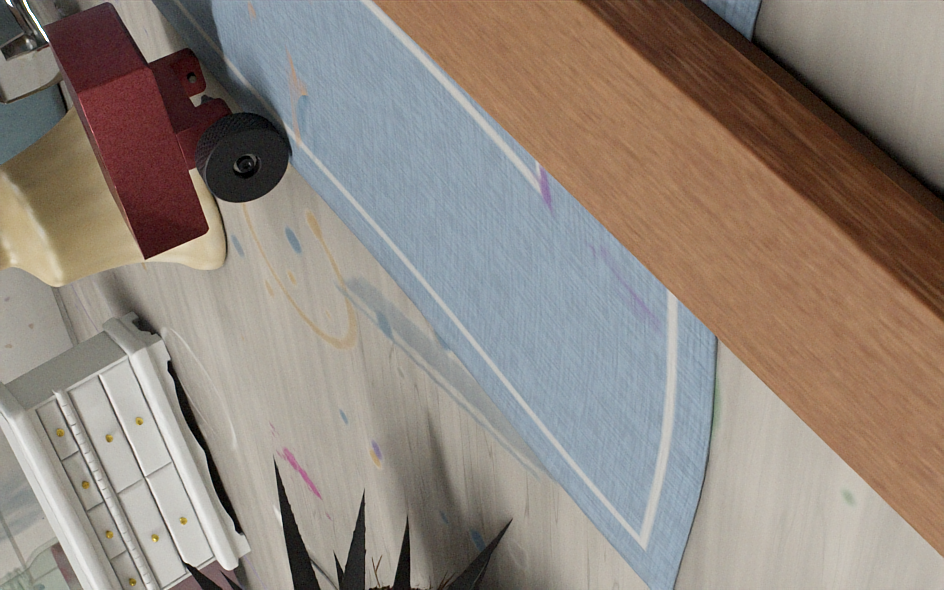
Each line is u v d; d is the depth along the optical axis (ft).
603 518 1.226
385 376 1.520
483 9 0.874
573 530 1.306
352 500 1.852
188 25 1.479
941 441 0.713
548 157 0.895
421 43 0.961
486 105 0.929
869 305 0.708
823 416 0.786
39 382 2.286
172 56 1.490
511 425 1.306
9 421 2.207
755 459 0.986
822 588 0.996
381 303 1.426
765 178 0.727
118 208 1.533
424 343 1.384
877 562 0.924
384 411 1.578
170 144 1.409
